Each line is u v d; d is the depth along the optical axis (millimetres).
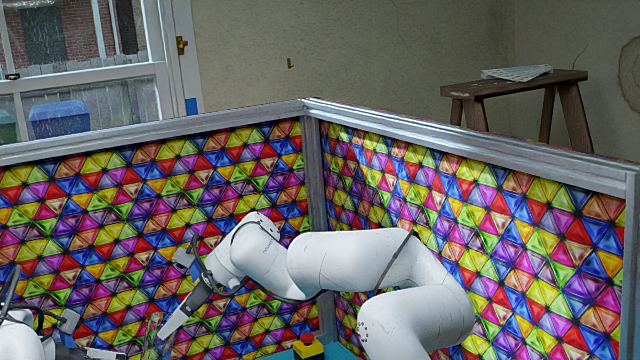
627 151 2145
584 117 1933
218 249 1175
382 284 895
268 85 2119
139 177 1661
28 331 756
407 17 2315
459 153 1189
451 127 1245
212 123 1677
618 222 952
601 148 2238
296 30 2128
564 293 1073
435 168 1351
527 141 1094
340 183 1761
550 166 1002
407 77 2364
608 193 899
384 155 1531
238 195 1787
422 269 907
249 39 2060
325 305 1928
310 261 926
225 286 1188
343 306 1891
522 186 1127
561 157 966
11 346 721
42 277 1602
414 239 925
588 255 1015
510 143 1076
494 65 2542
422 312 804
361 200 1685
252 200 1811
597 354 1038
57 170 1566
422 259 910
